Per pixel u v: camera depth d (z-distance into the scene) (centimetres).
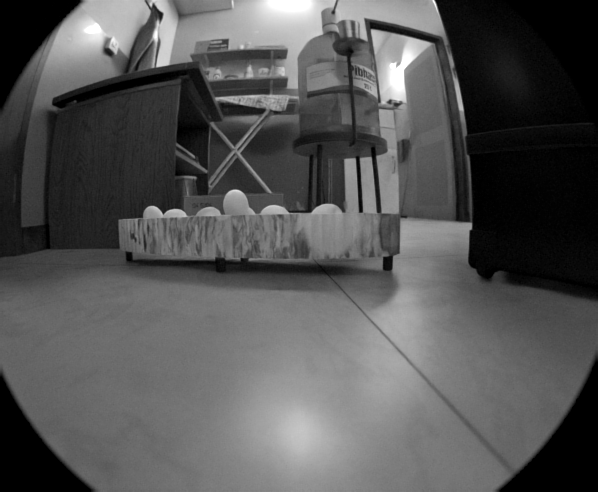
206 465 9.2
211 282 43.4
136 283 41.3
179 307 31.2
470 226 181.6
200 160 140.9
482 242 38.7
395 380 16.3
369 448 10.5
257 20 216.2
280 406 14.4
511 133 31.3
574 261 23.8
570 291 26.3
